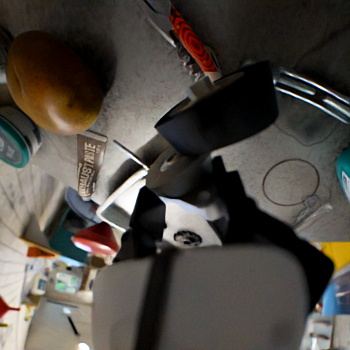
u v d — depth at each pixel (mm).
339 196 96
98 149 124
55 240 1027
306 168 94
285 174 119
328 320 900
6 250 286
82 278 5492
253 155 113
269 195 166
